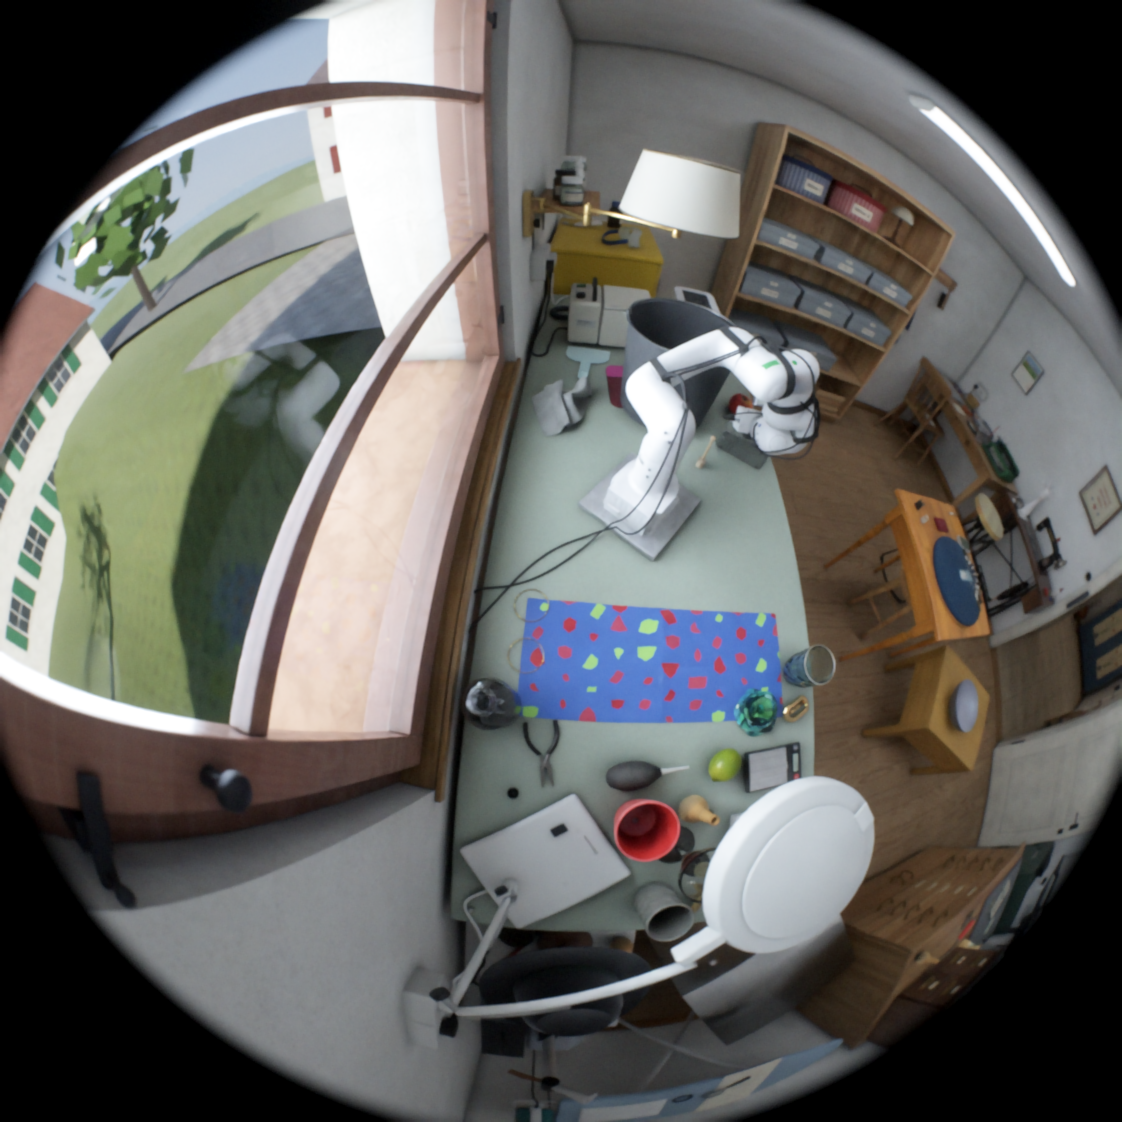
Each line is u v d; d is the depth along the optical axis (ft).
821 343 6.299
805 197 3.205
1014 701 4.311
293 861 0.485
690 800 1.731
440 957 1.239
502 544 2.539
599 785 1.880
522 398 3.195
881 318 5.231
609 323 3.332
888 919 1.694
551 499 2.717
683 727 2.044
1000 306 3.202
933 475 7.487
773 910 0.522
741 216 4.410
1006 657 4.925
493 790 1.839
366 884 0.759
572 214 1.944
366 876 0.775
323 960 0.388
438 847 1.555
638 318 2.716
